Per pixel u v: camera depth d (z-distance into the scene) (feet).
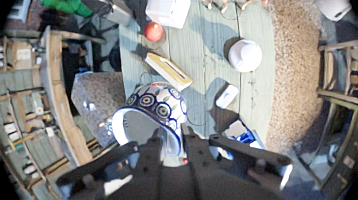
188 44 1.163
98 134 1.704
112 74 2.415
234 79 1.110
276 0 2.245
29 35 1.989
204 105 1.275
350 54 0.917
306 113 2.714
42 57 2.160
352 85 1.036
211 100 1.234
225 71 1.119
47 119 2.409
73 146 2.858
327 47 1.673
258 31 0.919
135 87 1.494
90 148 4.758
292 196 3.398
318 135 2.634
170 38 1.202
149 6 0.883
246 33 0.963
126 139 0.451
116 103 1.960
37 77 2.396
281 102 2.990
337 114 1.674
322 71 2.212
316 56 2.229
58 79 2.481
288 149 3.182
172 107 0.463
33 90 2.189
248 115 1.147
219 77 1.152
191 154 0.169
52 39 2.051
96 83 1.851
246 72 1.057
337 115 1.664
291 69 2.664
